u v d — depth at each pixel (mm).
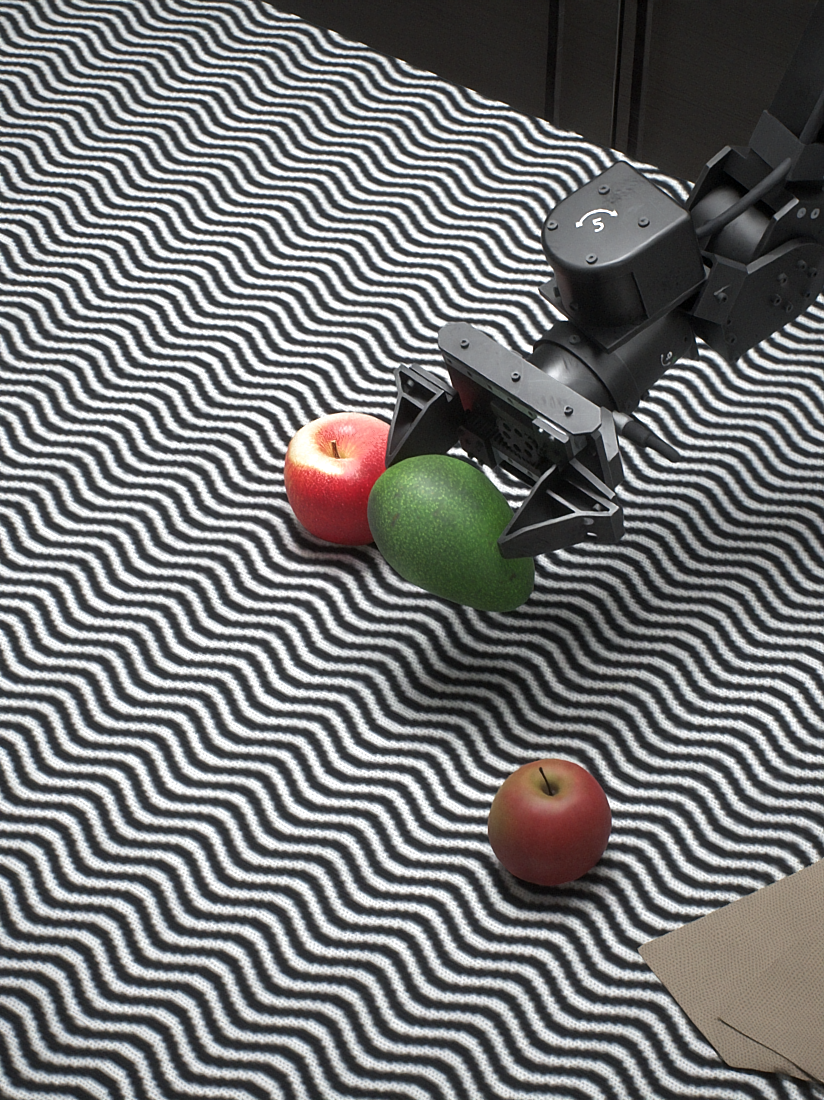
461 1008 1301
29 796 1400
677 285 1379
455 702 1451
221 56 1916
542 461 1413
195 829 1384
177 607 1504
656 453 1602
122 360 1664
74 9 1961
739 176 1429
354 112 1865
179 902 1349
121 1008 1300
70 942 1330
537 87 2554
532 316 1698
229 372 1656
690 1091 1266
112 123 1854
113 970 1317
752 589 1517
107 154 1827
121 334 1683
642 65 2398
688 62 2418
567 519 1355
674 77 2439
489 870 1365
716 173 1436
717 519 1560
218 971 1317
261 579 1521
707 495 1575
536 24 2509
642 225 1353
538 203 1788
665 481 1584
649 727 1438
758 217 1422
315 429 1520
